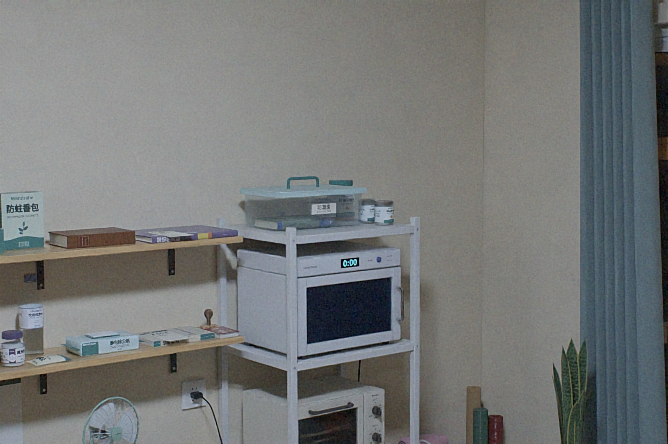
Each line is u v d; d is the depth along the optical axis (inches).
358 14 149.26
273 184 142.73
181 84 133.39
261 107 140.72
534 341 160.34
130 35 128.79
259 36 139.76
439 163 160.44
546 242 157.39
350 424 138.32
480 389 162.54
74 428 128.08
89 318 128.21
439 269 161.99
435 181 160.22
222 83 136.91
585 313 147.78
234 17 137.29
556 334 157.02
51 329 125.44
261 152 141.22
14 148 121.25
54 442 126.69
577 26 150.74
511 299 163.33
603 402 148.11
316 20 145.04
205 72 135.31
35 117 122.45
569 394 139.01
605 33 140.49
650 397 141.51
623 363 144.96
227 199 138.59
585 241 146.47
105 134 127.75
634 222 139.45
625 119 139.40
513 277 162.74
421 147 158.06
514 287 162.71
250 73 139.33
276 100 142.06
